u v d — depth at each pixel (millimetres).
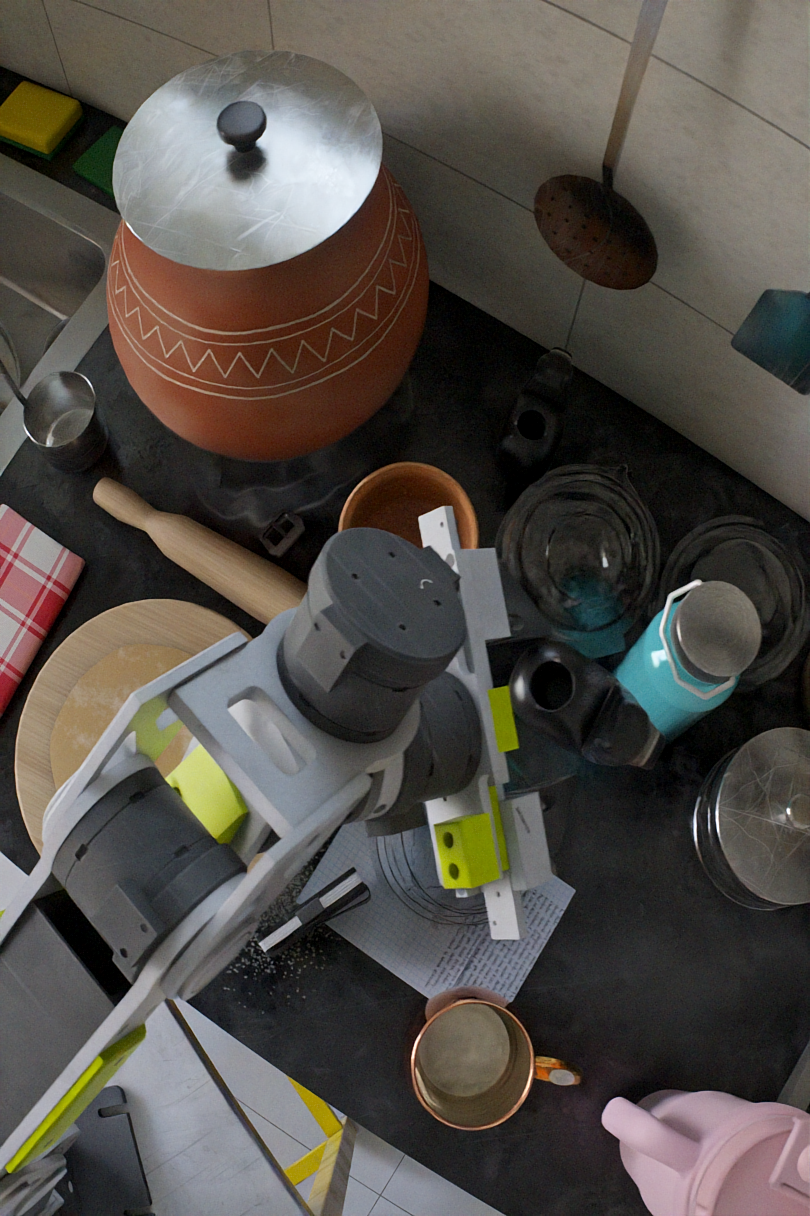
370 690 377
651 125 603
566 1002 761
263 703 392
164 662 774
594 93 608
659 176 639
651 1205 601
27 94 934
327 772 380
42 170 942
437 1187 1482
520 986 762
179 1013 858
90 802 358
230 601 832
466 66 652
